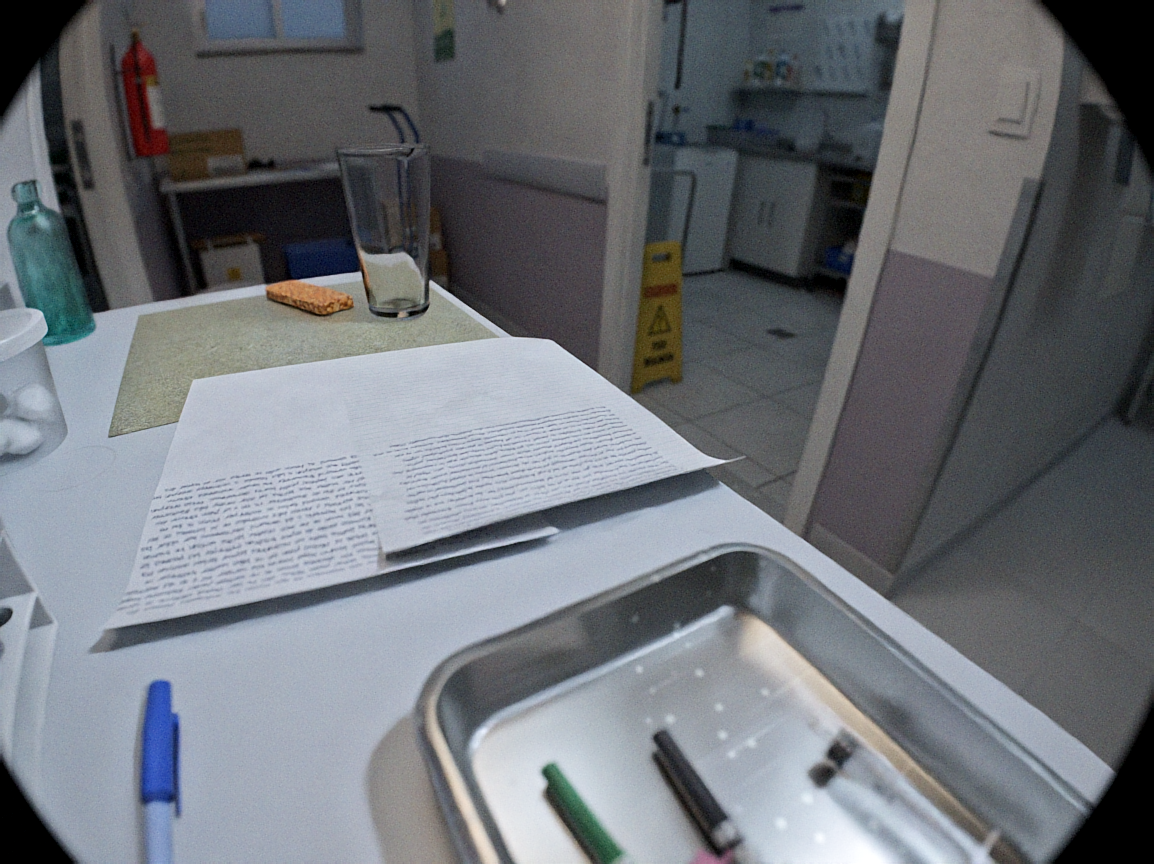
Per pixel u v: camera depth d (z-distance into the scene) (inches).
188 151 96.12
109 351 19.93
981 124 36.54
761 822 6.78
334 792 7.00
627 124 69.31
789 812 6.88
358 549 11.08
